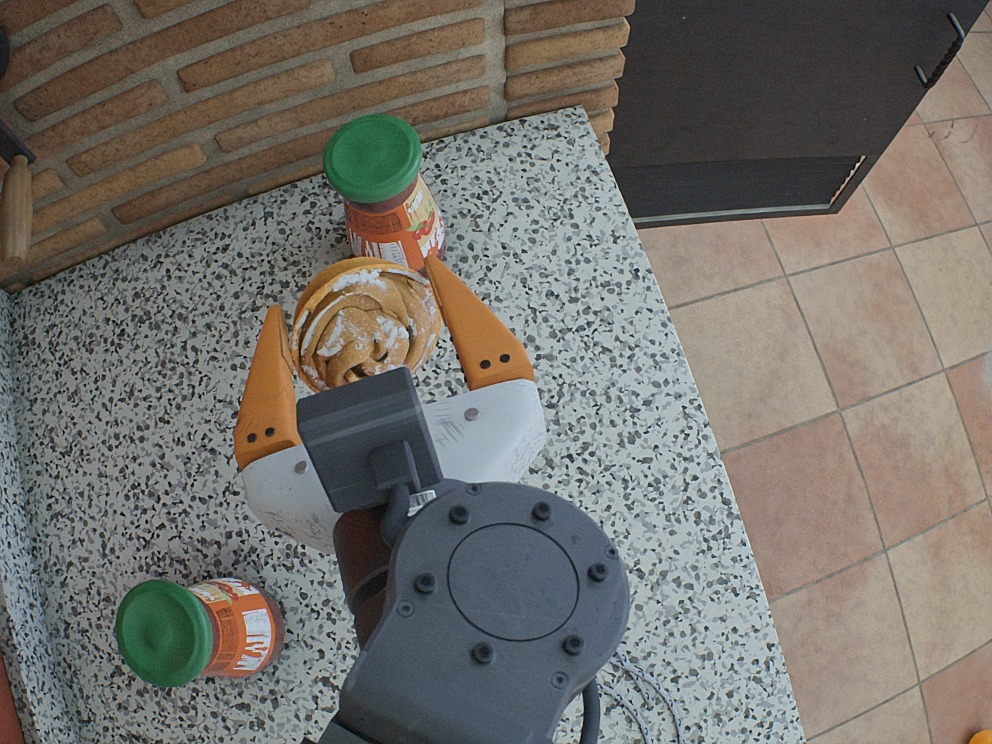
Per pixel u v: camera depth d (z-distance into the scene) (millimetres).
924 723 1324
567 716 516
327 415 208
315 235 620
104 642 529
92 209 566
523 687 156
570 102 653
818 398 1523
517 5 516
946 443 1491
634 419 575
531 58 575
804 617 1402
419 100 594
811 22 744
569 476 564
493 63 574
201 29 427
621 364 587
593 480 563
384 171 460
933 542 1433
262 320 600
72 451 572
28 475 566
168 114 499
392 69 545
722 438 1504
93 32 385
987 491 1458
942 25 730
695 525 553
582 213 622
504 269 609
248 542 552
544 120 648
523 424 284
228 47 458
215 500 561
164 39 421
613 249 613
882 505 1459
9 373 586
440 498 185
